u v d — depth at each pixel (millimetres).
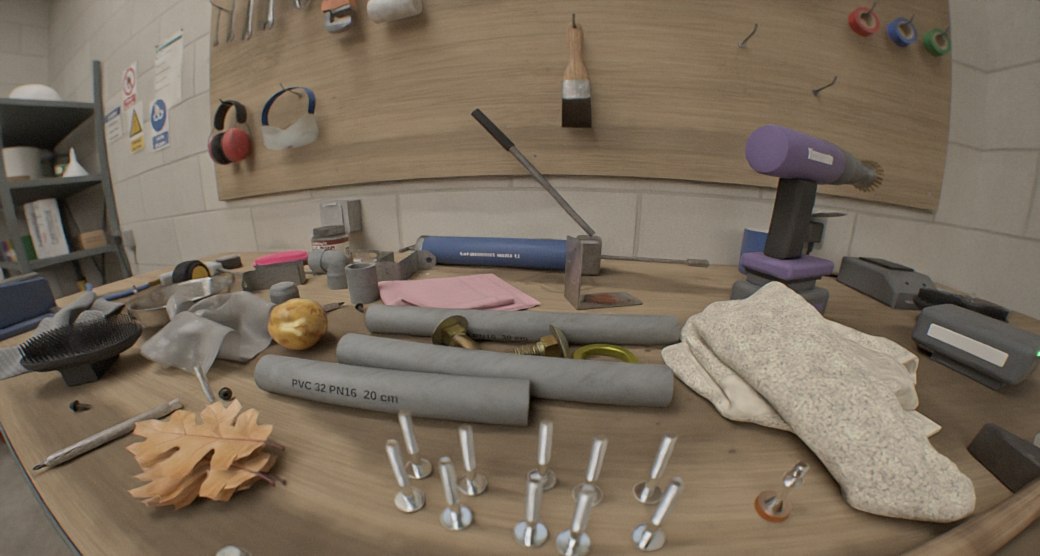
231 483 119
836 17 367
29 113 600
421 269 583
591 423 194
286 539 107
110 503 95
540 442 140
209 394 173
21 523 429
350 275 400
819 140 255
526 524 115
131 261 1082
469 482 145
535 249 544
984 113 328
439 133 623
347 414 201
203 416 155
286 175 727
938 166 397
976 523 53
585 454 168
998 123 303
